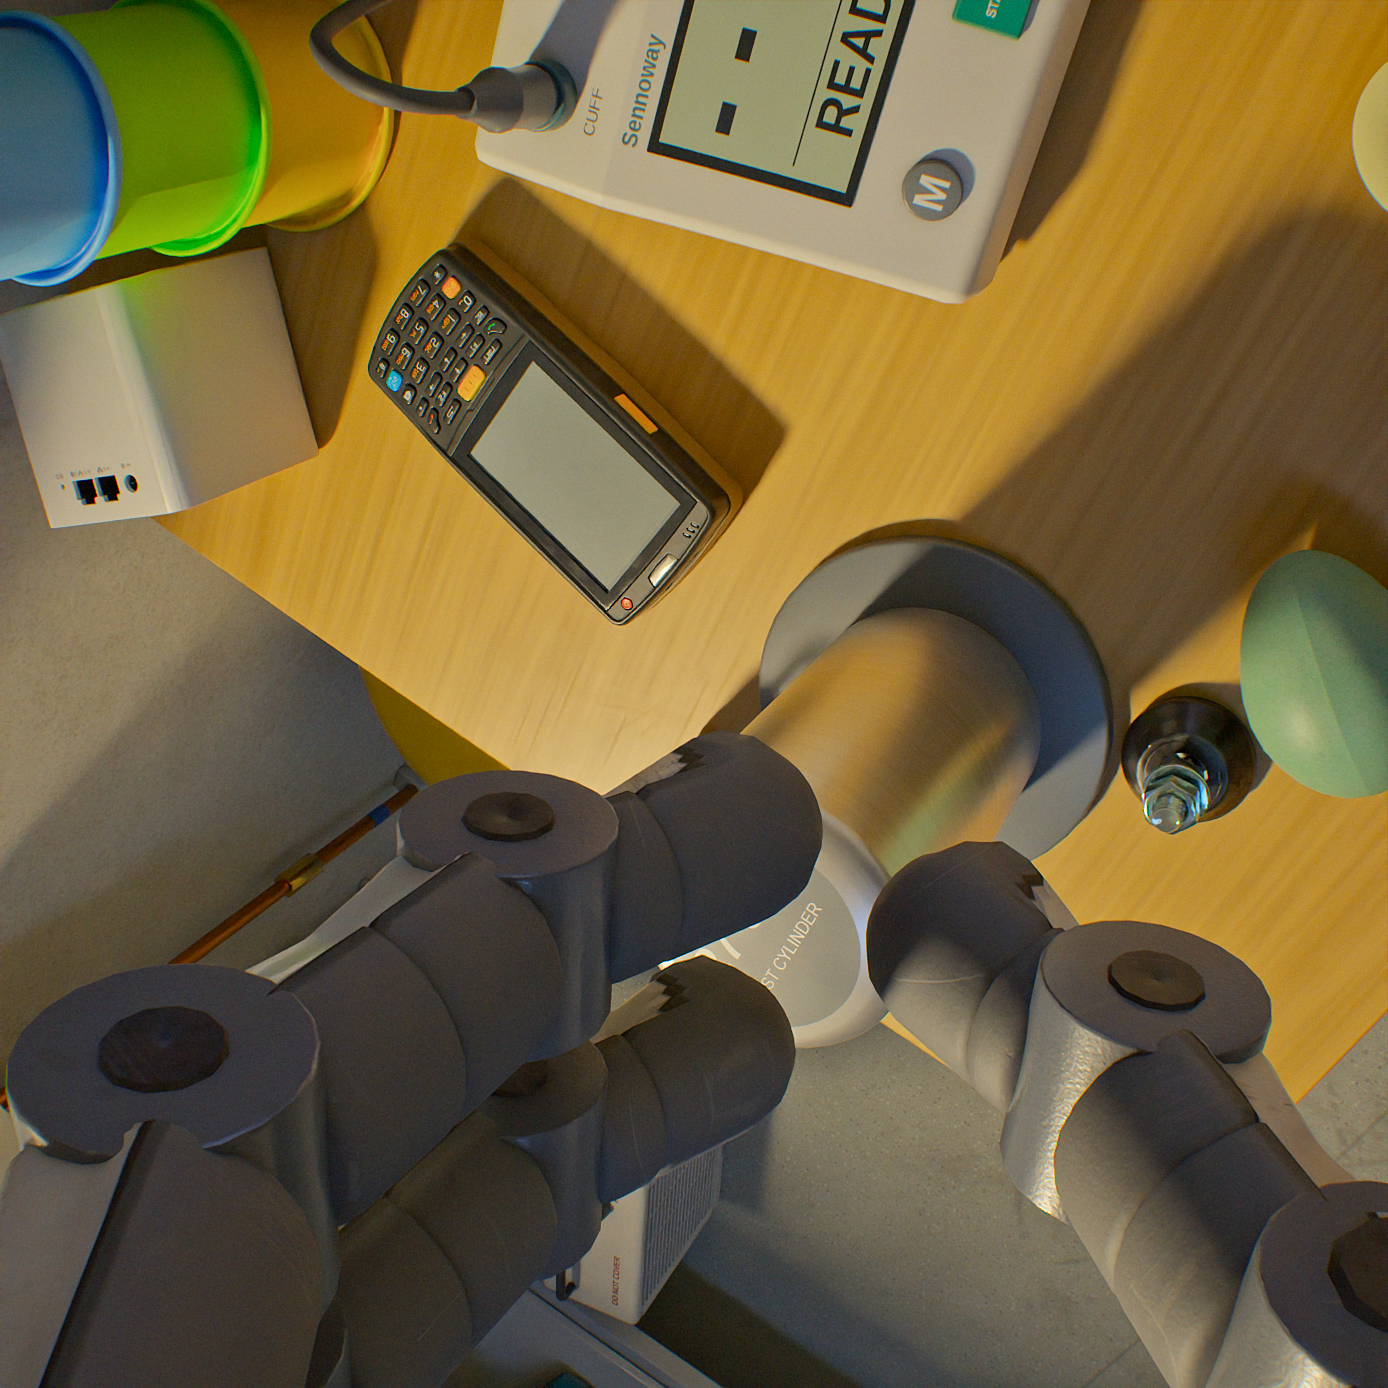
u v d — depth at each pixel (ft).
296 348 1.963
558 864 0.330
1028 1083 0.368
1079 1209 0.334
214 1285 0.213
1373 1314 0.253
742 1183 5.744
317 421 1.998
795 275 1.611
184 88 1.463
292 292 1.927
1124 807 1.697
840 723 1.405
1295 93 1.305
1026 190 1.461
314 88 1.631
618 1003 5.633
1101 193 1.429
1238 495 1.493
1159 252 1.428
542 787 0.363
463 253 1.714
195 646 3.232
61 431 1.815
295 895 4.681
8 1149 2.773
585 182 1.384
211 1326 0.207
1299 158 1.329
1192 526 1.528
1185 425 1.488
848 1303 5.768
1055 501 1.586
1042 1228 5.163
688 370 1.718
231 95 1.522
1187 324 1.445
